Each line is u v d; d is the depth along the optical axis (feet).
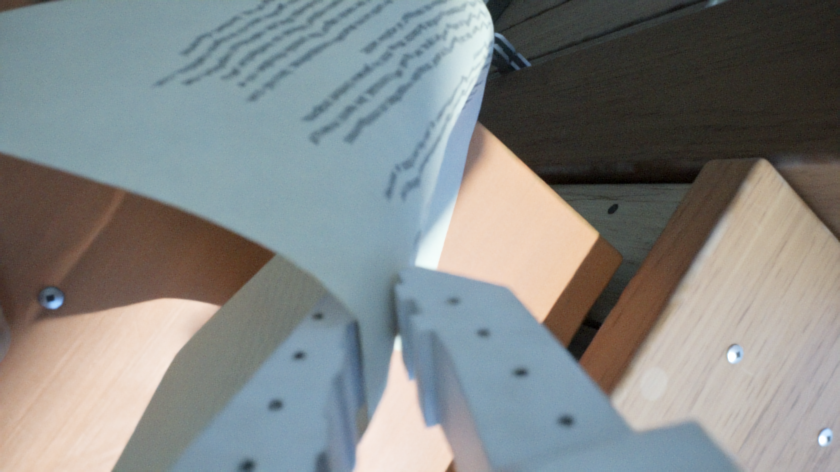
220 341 0.657
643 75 1.455
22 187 0.754
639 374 0.896
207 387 0.593
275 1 0.510
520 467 0.180
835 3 1.089
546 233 1.017
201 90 0.395
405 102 0.463
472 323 0.303
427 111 0.492
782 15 1.185
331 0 0.531
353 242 0.329
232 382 0.567
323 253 0.314
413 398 0.954
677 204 1.139
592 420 0.237
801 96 1.011
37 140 0.348
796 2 1.177
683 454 0.181
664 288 0.939
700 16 1.421
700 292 0.925
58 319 0.777
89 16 0.485
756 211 0.953
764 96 1.080
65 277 0.777
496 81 2.271
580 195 1.415
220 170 0.339
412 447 0.959
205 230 0.831
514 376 0.264
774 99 1.056
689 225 0.982
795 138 0.963
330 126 0.389
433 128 0.499
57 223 0.769
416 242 0.430
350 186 0.356
